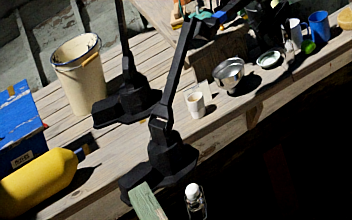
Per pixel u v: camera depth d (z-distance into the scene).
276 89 2.937
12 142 2.879
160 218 1.308
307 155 3.931
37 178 2.719
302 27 3.305
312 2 3.272
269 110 3.169
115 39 4.240
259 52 3.594
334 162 3.809
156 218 1.312
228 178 3.930
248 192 3.802
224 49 3.117
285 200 3.550
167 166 2.625
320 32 3.036
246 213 3.710
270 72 3.008
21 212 2.726
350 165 3.767
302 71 2.964
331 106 3.569
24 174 2.720
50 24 4.148
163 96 2.657
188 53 3.044
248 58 3.171
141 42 4.128
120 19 2.966
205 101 2.981
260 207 3.679
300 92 3.214
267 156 3.516
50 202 2.769
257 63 3.044
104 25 4.227
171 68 2.667
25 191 2.704
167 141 2.620
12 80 4.086
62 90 3.965
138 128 2.992
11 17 4.075
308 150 3.963
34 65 4.104
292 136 4.023
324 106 3.514
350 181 3.706
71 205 2.717
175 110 3.010
